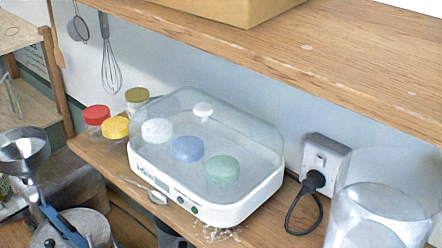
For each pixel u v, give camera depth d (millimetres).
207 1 459
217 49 434
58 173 1204
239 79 794
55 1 1171
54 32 1151
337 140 697
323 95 367
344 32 447
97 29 1075
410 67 380
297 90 709
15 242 1274
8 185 1447
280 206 720
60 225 1016
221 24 461
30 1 1289
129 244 1282
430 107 322
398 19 485
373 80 357
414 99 332
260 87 766
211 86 860
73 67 1275
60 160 1253
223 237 663
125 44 1014
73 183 1199
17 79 1626
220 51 433
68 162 1246
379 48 413
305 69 372
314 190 688
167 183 696
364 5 524
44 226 1042
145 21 498
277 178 711
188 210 687
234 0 435
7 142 1159
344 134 681
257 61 404
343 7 515
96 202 1303
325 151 679
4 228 1320
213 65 827
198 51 840
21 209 1124
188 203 676
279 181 723
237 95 818
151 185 761
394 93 339
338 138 694
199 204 652
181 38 466
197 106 693
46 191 1146
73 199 1224
